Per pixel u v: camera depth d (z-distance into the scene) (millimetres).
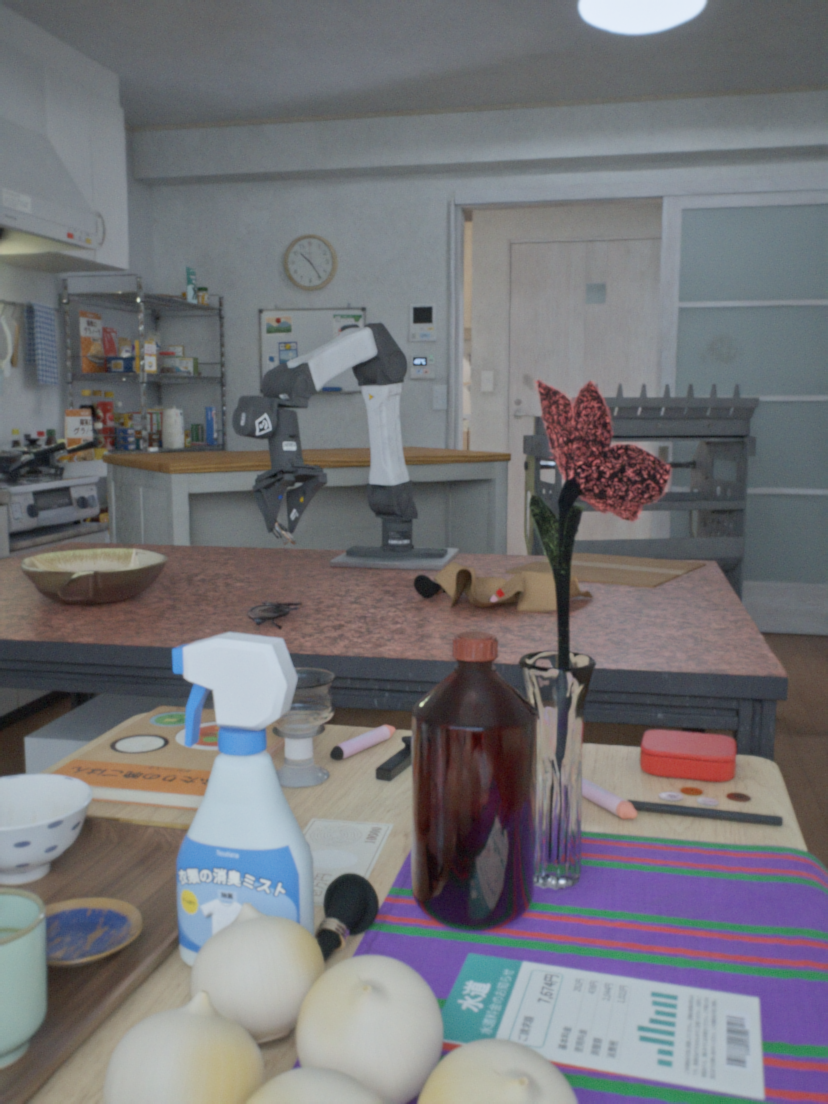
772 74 4245
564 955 720
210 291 5323
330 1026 543
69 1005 653
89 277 4760
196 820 696
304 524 3577
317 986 568
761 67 4157
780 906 788
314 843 904
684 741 1092
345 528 3668
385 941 738
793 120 4428
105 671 1405
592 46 3915
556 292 6098
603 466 796
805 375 4718
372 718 3582
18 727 3476
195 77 4299
